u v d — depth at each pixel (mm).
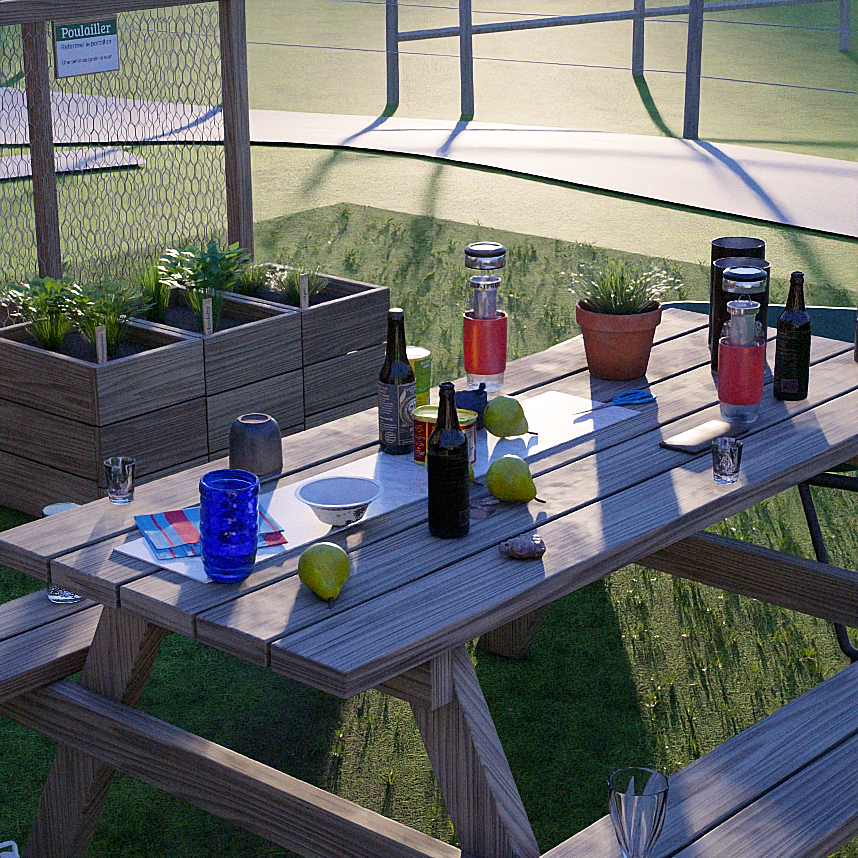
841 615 3647
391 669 2528
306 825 2863
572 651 4329
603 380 3633
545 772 3807
